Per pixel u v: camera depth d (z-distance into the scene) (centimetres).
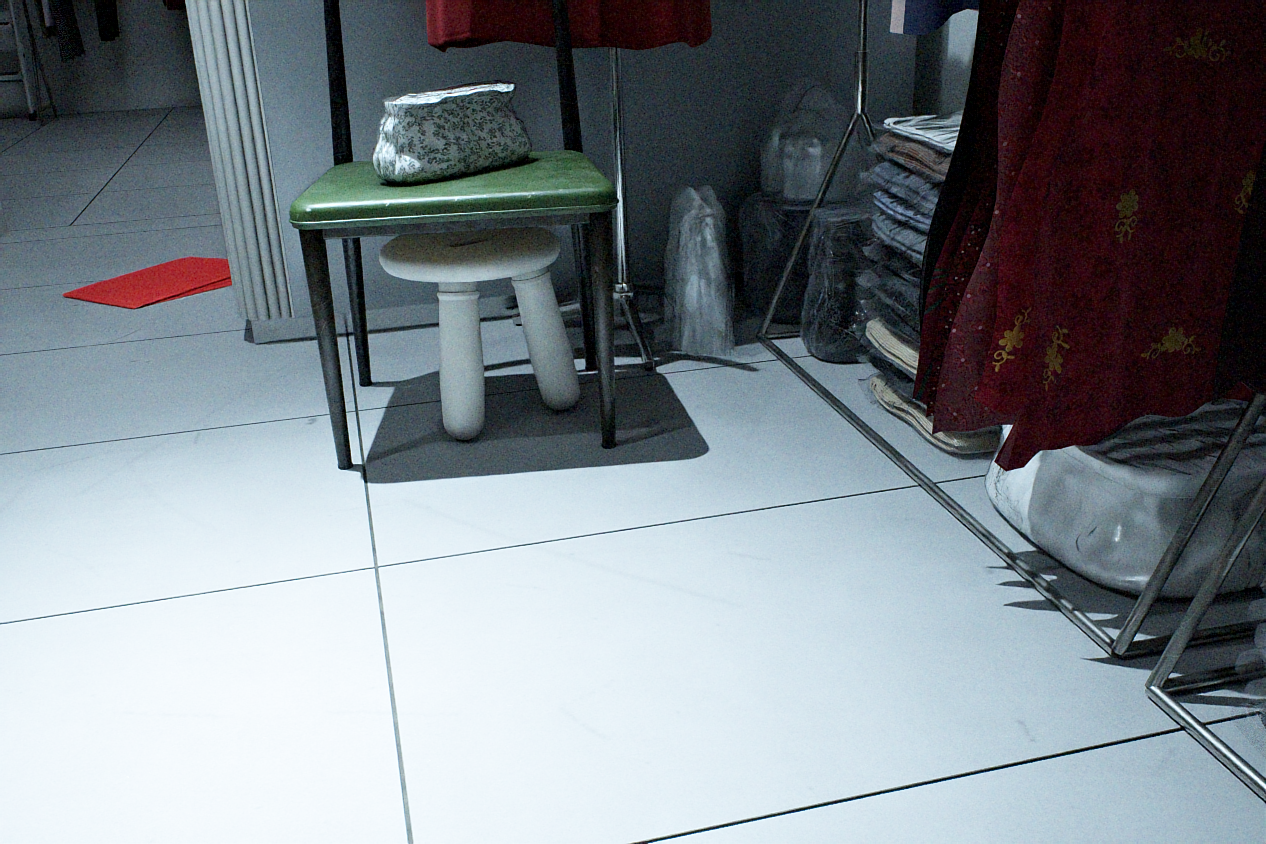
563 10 200.7
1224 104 117.7
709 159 256.5
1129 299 123.2
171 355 243.5
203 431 203.0
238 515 171.5
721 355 230.4
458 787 113.5
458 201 169.8
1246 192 122.1
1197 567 138.8
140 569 157.2
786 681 127.8
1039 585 142.4
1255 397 121.1
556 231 253.6
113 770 117.9
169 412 212.3
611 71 226.1
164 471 187.5
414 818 109.7
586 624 140.1
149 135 569.1
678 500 170.7
